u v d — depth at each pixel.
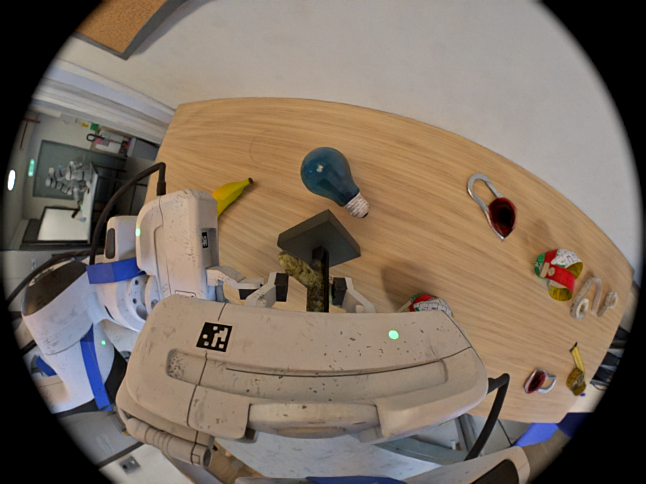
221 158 0.330
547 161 0.126
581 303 0.113
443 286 0.212
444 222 0.213
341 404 0.055
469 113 0.155
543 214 0.161
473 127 0.172
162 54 0.169
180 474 0.385
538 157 0.134
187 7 0.084
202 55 0.184
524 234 0.173
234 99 0.329
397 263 0.232
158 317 0.082
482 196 0.195
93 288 0.118
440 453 0.195
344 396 0.069
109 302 0.117
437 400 0.056
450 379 0.072
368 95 0.214
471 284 0.200
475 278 0.198
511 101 0.101
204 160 0.348
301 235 0.175
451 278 0.209
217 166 0.333
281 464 0.275
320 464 0.242
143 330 0.072
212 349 0.077
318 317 0.107
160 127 1.095
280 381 0.072
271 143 0.293
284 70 0.209
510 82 0.084
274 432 0.066
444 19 0.067
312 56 0.168
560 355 0.128
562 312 0.139
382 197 0.239
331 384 0.074
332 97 0.249
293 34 0.136
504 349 0.175
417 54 0.116
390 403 0.062
